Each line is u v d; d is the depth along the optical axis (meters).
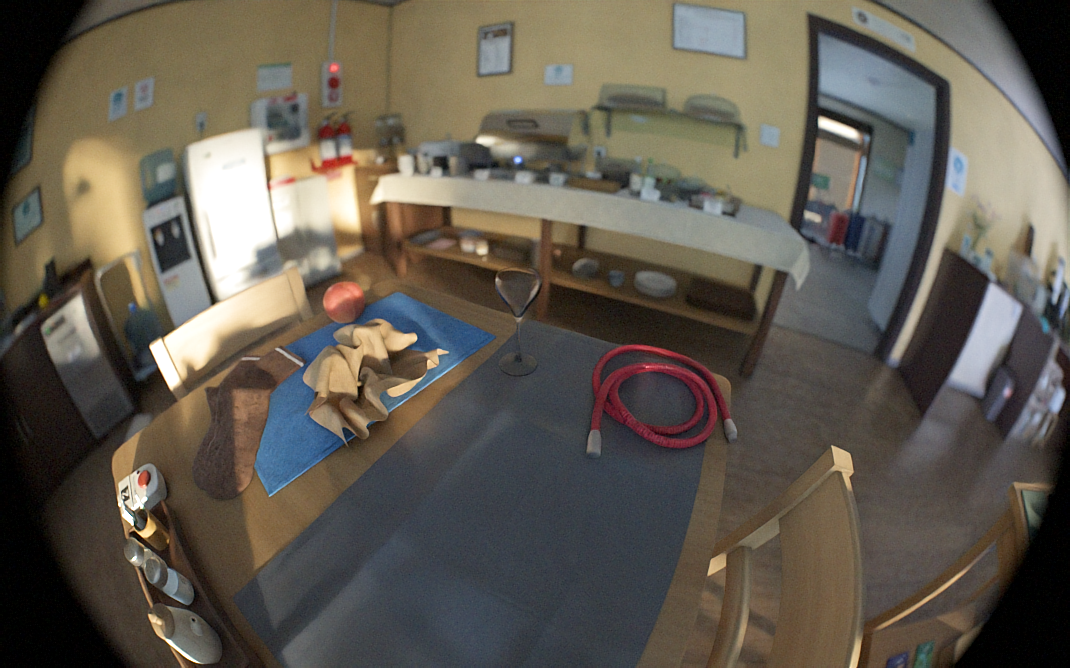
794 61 1.258
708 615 0.620
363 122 2.554
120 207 0.870
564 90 2.031
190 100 1.100
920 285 1.294
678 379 0.497
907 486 0.766
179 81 0.946
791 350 1.800
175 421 0.314
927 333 1.234
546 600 0.226
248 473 0.283
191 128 1.204
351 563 0.232
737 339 1.910
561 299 2.290
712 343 1.870
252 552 0.205
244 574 0.179
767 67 1.370
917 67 0.714
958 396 1.126
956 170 0.828
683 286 1.934
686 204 1.533
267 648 0.120
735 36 1.363
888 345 1.570
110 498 0.423
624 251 2.363
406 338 0.488
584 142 1.923
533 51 1.977
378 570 0.233
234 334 0.540
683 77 1.656
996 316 0.819
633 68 1.766
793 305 2.371
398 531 0.271
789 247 1.219
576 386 0.488
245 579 0.175
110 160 0.677
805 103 1.352
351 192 2.713
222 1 0.873
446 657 0.169
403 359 0.491
